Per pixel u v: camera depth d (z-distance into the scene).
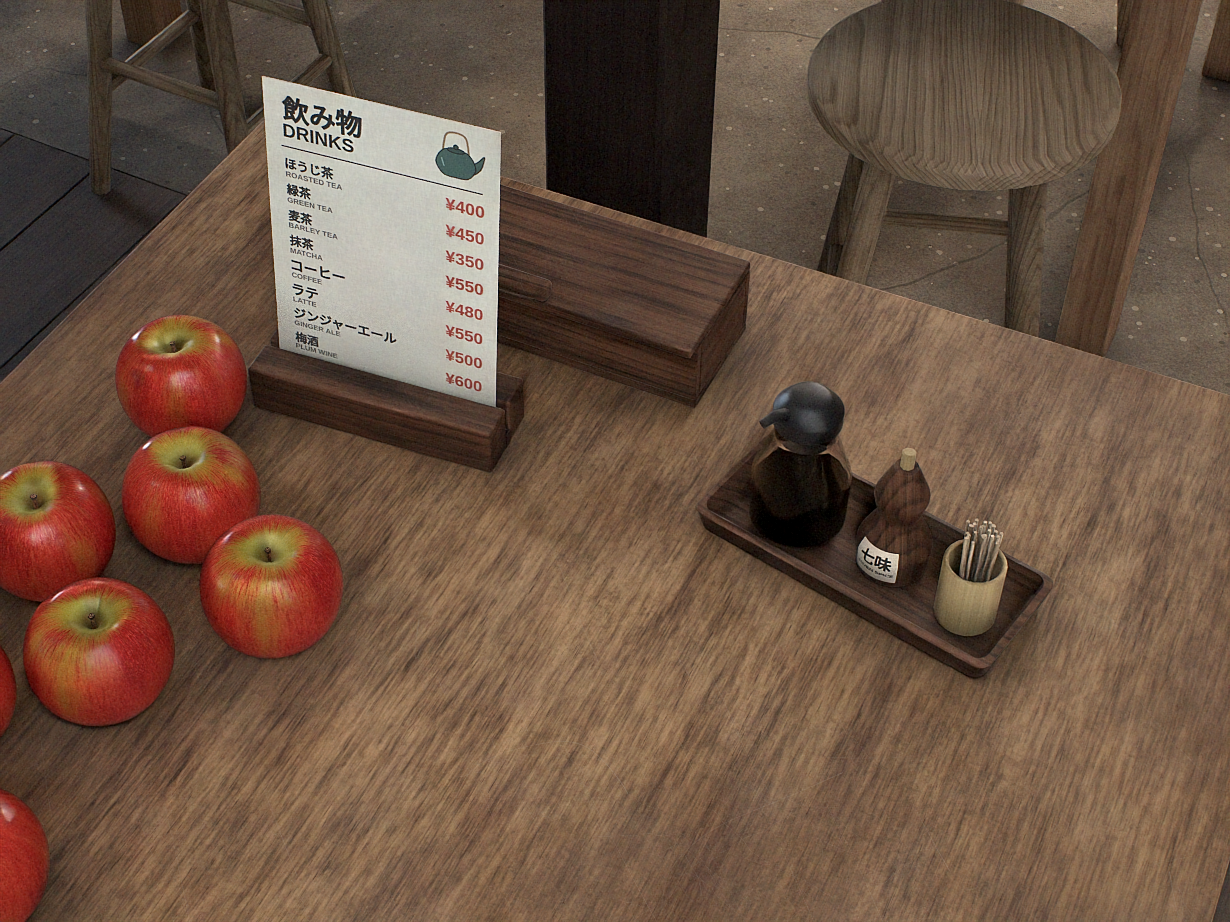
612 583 1.149
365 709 1.083
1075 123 1.825
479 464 1.207
